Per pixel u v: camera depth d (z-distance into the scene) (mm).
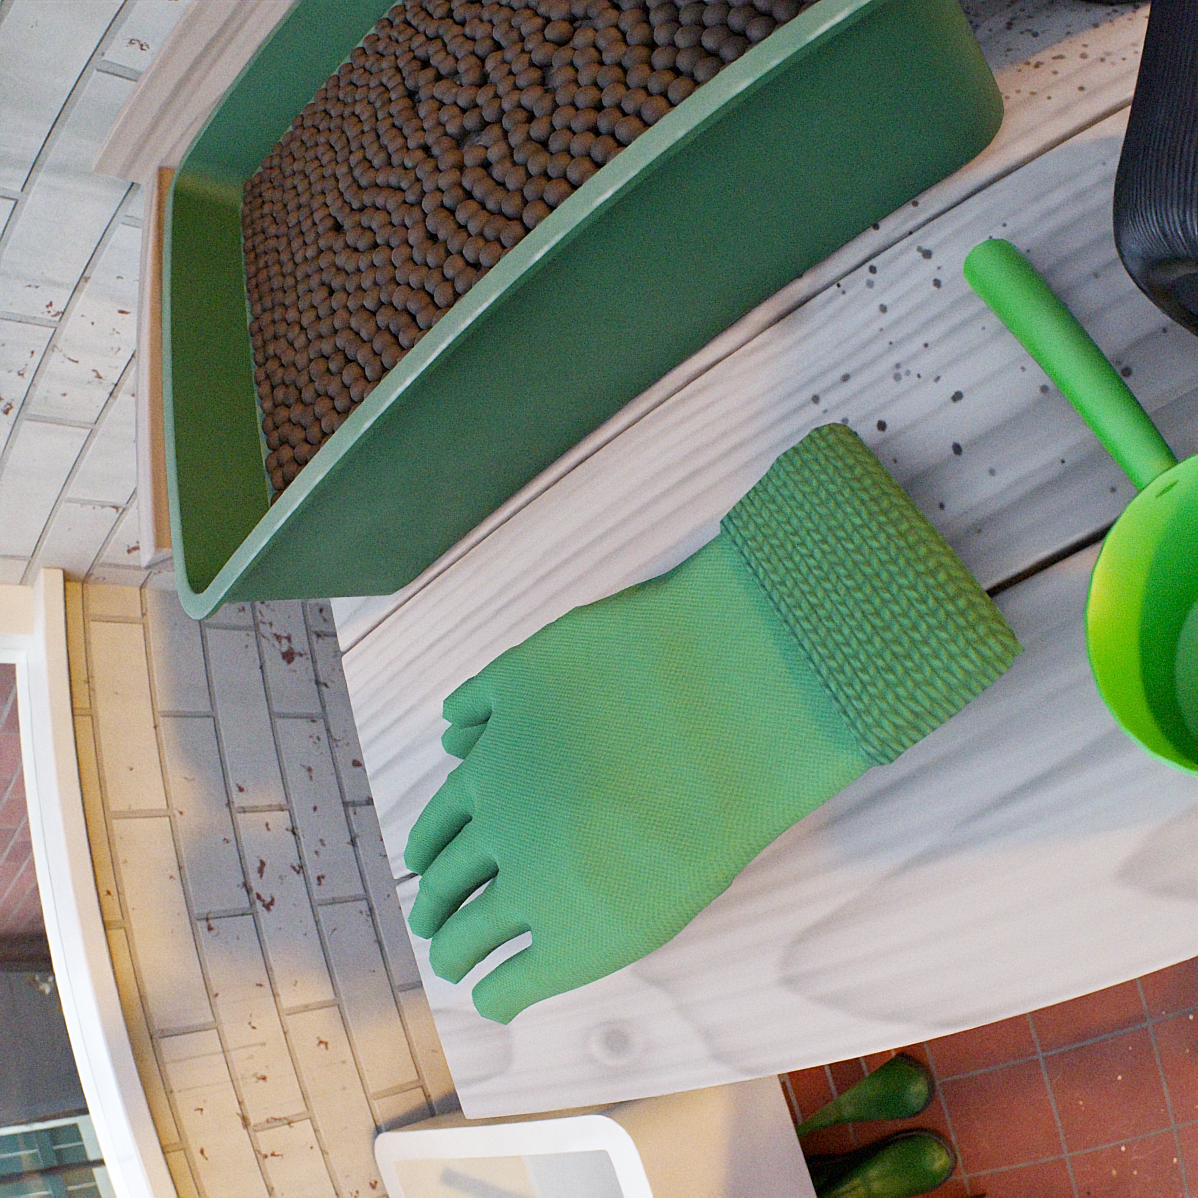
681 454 296
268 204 398
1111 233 202
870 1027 249
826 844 261
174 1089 734
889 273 247
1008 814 226
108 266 509
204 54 356
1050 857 218
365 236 330
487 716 293
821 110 188
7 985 2456
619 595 287
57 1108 2411
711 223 223
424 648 379
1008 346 225
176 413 355
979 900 230
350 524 311
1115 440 177
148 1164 654
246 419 381
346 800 1038
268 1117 794
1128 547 177
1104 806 209
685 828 228
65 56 335
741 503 233
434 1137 772
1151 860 201
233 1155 746
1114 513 208
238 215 429
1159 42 125
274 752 989
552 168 261
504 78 280
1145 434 171
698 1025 287
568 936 240
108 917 761
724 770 227
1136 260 151
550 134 269
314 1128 825
